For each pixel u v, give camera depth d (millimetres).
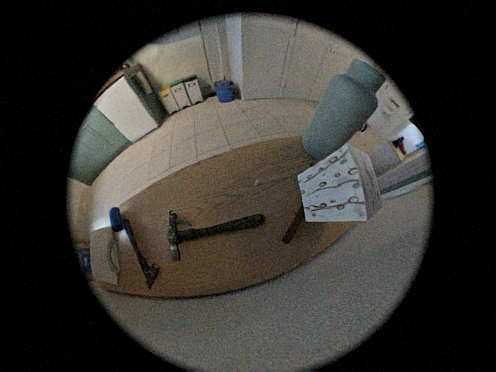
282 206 262
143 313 91
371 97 67
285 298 135
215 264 218
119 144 759
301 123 1004
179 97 919
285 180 283
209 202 262
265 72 769
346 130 156
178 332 68
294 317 83
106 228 185
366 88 63
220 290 197
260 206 261
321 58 514
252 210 258
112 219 179
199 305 160
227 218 252
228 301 171
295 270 224
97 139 432
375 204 103
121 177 780
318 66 640
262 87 984
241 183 278
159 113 947
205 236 237
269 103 1126
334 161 138
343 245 204
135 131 789
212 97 1209
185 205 258
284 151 313
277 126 955
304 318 75
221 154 305
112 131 546
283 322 81
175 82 704
